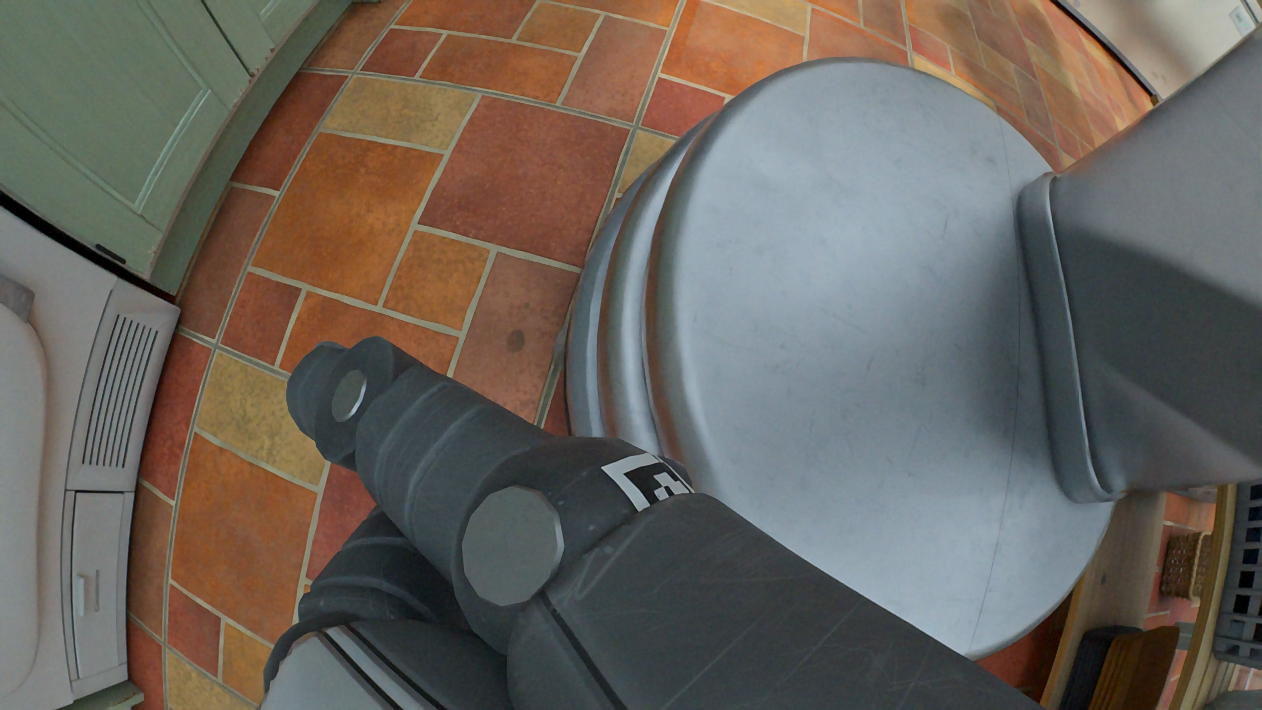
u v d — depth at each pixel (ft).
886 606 0.832
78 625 0.868
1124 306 0.748
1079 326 0.895
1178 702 0.607
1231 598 0.636
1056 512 0.927
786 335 0.926
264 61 1.496
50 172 0.654
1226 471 0.453
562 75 2.086
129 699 1.032
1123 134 0.719
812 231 0.985
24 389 0.669
